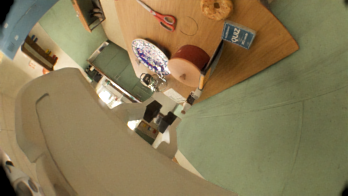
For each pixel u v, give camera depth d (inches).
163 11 12.37
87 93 2.50
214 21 10.45
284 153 4.58
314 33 3.92
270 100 8.91
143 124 102.48
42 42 27.13
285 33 6.20
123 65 94.52
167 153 2.72
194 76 16.32
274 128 6.80
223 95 21.65
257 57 11.01
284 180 3.22
